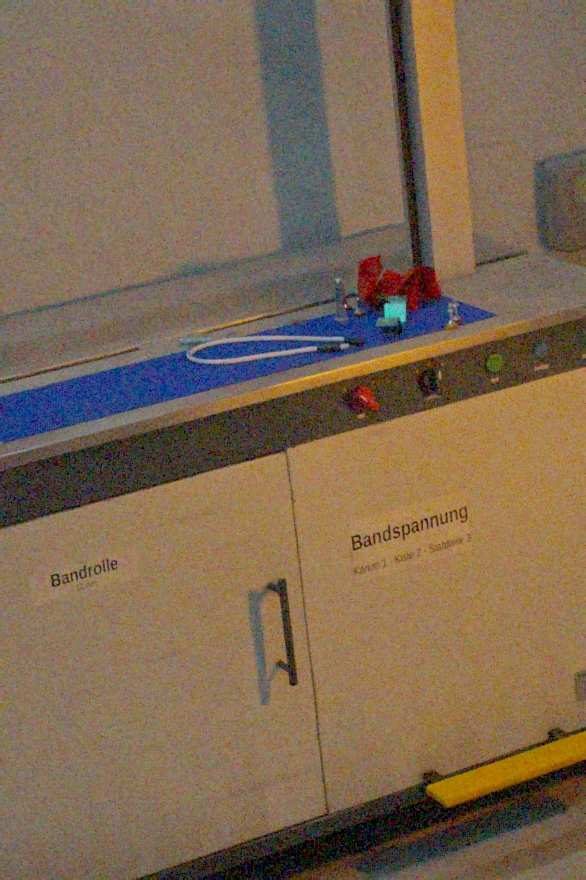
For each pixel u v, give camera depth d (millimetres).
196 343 3652
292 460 3486
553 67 4323
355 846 3836
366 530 3571
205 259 4094
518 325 3593
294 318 3728
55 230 3956
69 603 3371
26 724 3384
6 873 3425
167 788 3515
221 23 4006
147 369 3554
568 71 4340
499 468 3656
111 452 3349
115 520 3374
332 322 3683
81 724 3425
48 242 3955
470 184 4301
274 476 3476
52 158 3924
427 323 3627
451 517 3636
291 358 3532
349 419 3514
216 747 3537
